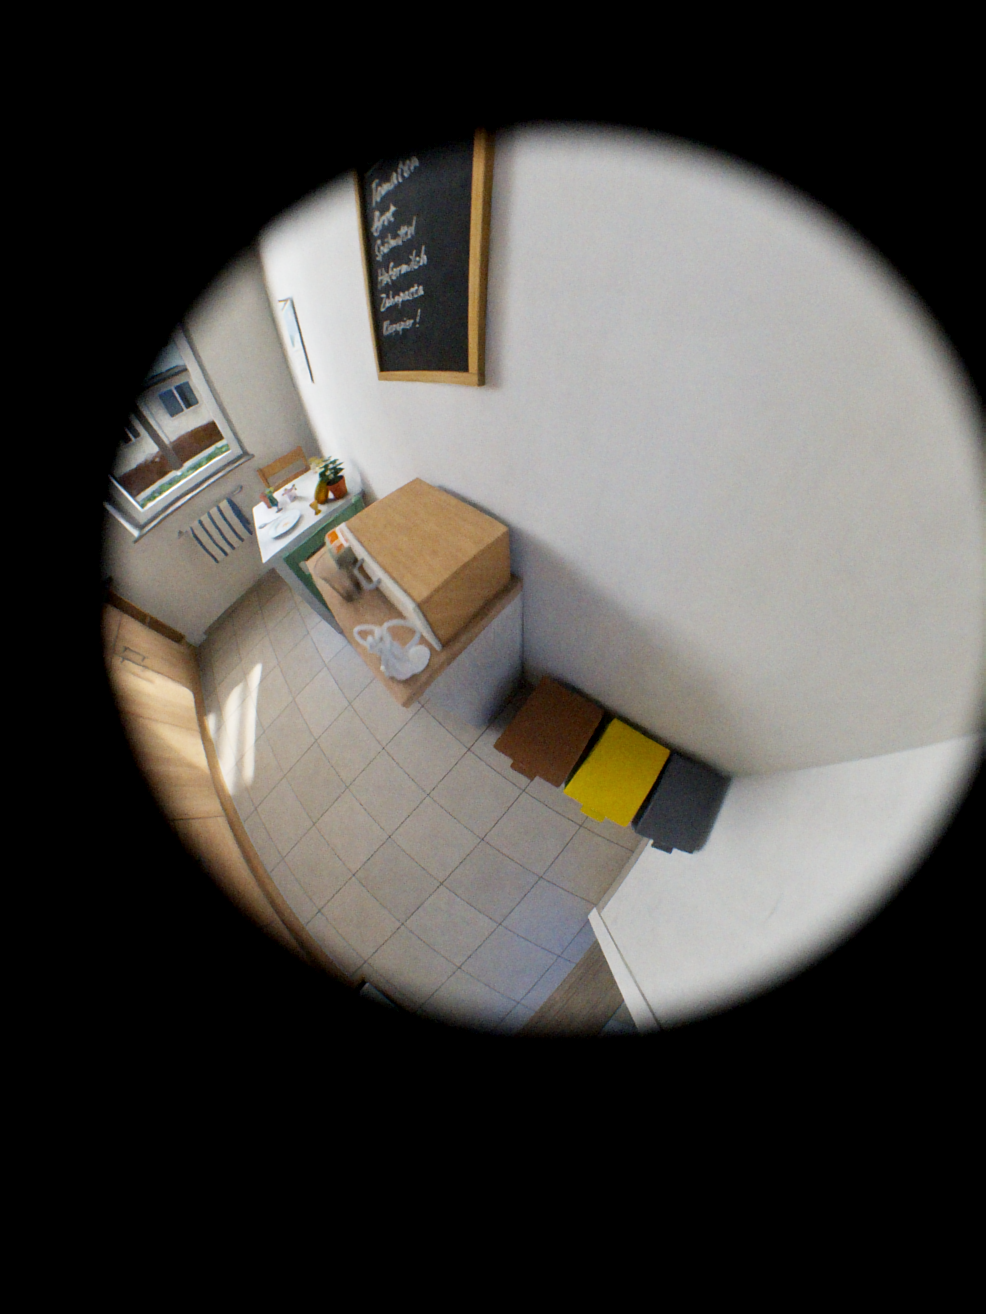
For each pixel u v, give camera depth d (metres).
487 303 0.223
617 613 0.510
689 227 0.082
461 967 0.345
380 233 0.152
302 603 1.360
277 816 0.554
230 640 1.021
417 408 0.447
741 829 0.471
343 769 0.846
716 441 0.220
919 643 0.141
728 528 0.273
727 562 0.301
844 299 0.060
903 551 0.129
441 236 0.150
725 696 0.465
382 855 0.634
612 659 0.638
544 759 0.723
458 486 0.548
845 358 0.089
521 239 0.142
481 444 0.423
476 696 0.787
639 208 0.084
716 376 0.175
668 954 0.247
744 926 0.203
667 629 0.452
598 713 0.837
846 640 0.225
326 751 0.871
